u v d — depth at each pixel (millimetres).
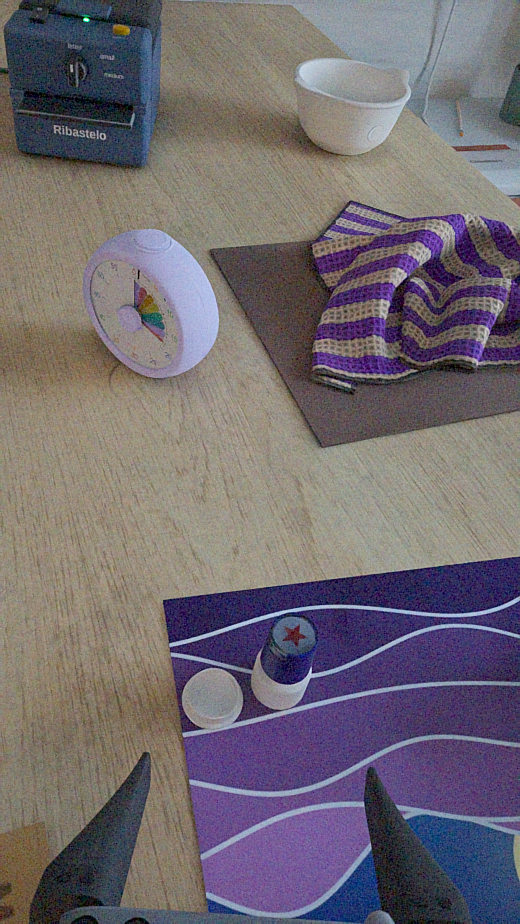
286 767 357
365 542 462
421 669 404
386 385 569
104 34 677
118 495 461
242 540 450
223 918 204
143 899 311
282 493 481
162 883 316
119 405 518
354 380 562
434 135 940
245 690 381
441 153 903
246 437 513
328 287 649
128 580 419
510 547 475
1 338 550
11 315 571
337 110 797
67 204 698
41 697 365
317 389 554
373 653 407
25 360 537
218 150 824
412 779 361
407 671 402
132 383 535
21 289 596
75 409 509
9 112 818
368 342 576
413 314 613
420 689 395
